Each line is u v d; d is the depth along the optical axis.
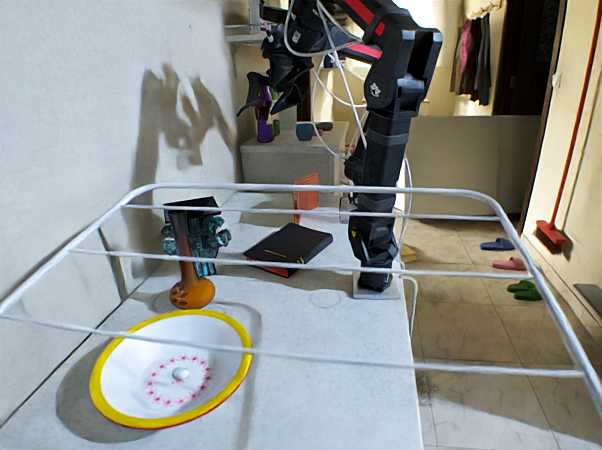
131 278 0.721
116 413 0.388
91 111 0.587
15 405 0.449
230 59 1.189
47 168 0.504
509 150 2.632
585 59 1.667
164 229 0.743
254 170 1.331
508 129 2.600
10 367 0.445
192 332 0.552
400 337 0.568
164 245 0.681
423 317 1.749
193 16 0.916
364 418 0.434
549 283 1.967
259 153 1.301
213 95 1.075
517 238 0.379
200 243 0.708
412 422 0.425
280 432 0.419
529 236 2.300
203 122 1.019
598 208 1.570
